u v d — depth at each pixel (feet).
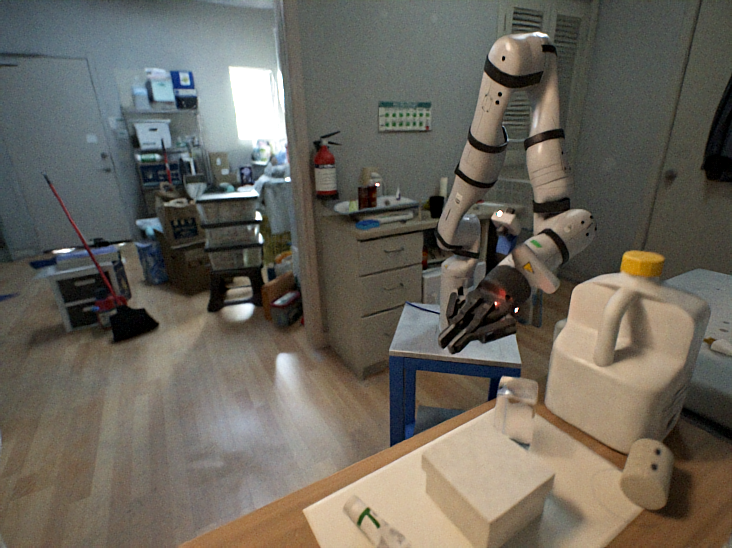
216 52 15.573
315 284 7.303
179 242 10.941
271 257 12.703
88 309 8.801
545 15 8.201
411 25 6.782
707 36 7.369
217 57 15.640
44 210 14.365
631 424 1.668
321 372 6.995
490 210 7.082
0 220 13.629
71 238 15.019
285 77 6.208
